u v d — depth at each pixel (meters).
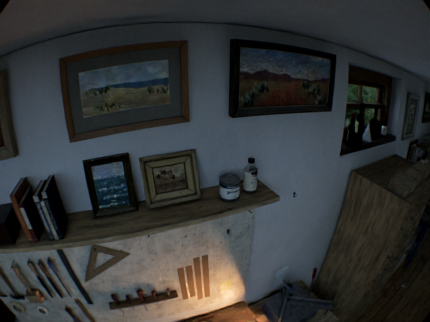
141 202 1.005
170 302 1.301
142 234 0.827
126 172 0.913
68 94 0.719
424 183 1.348
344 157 1.518
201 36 0.867
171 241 1.123
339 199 1.689
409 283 2.151
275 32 0.982
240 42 0.884
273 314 1.515
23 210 0.623
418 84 1.858
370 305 2.080
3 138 0.630
